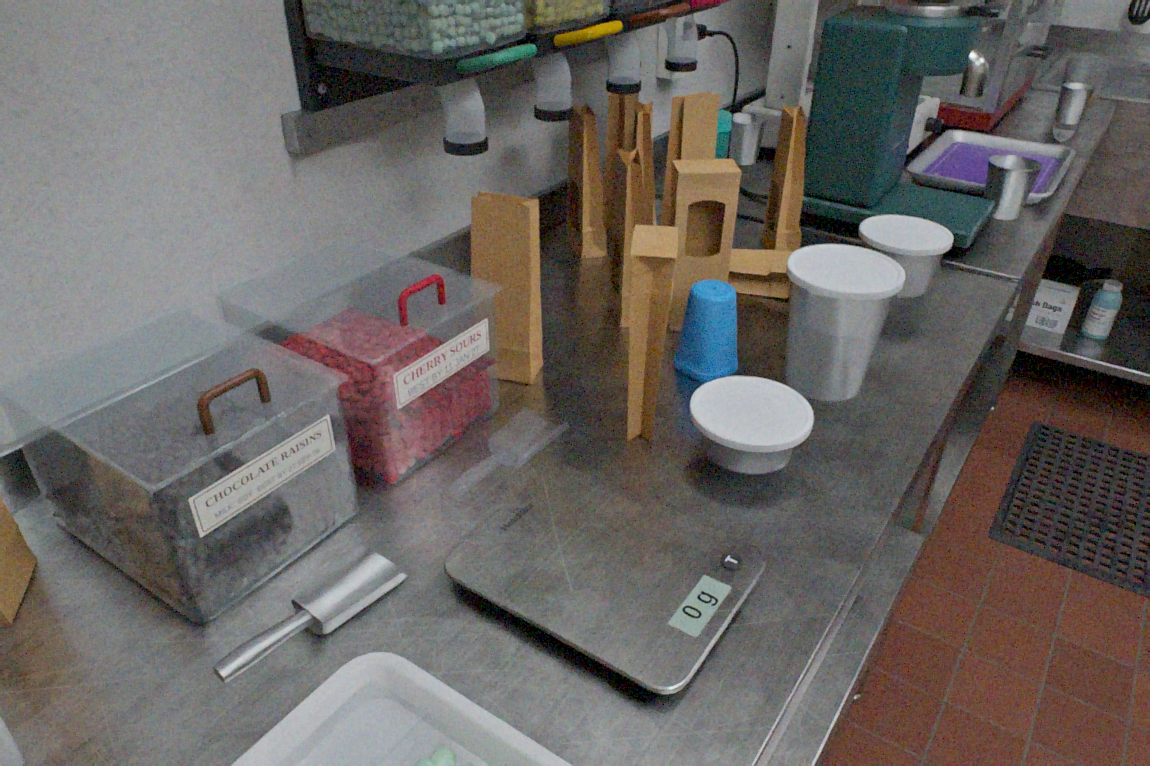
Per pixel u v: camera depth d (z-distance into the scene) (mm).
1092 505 2112
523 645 623
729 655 617
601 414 878
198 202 813
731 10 1621
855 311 1078
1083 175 2141
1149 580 1896
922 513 1441
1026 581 1904
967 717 1605
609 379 936
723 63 1664
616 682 596
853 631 700
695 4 1093
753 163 1580
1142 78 2394
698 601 637
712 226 993
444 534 723
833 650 683
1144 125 2021
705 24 1551
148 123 748
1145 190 2080
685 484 782
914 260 1213
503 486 778
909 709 1619
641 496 768
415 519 739
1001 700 1637
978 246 1258
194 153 793
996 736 1571
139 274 786
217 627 636
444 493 769
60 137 691
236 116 817
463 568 665
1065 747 1552
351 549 707
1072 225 2758
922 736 1569
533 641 627
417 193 1060
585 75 1284
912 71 1169
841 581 680
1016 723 1594
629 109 1218
